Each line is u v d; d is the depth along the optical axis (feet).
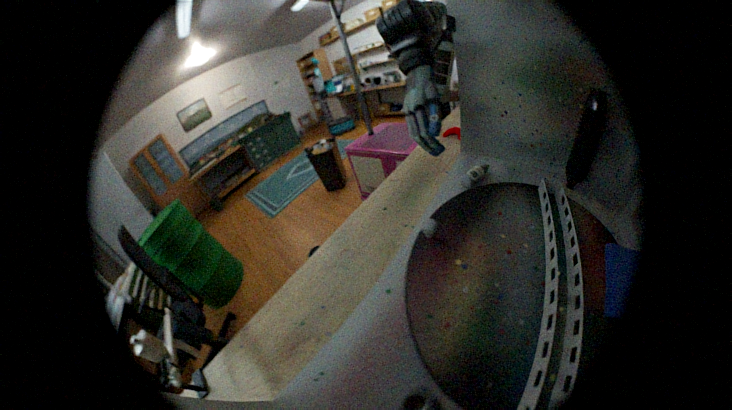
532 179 0.840
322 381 0.436
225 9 3.176
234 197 9.418
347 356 0.497
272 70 11.516
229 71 9.014
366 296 0.663
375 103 12.879
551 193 0.623
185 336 0.492
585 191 0.617
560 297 0.333
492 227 0.627
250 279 4.422
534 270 0.439
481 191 0.786
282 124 10.971
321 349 0.531
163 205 7.358
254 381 0.460
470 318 0.423
